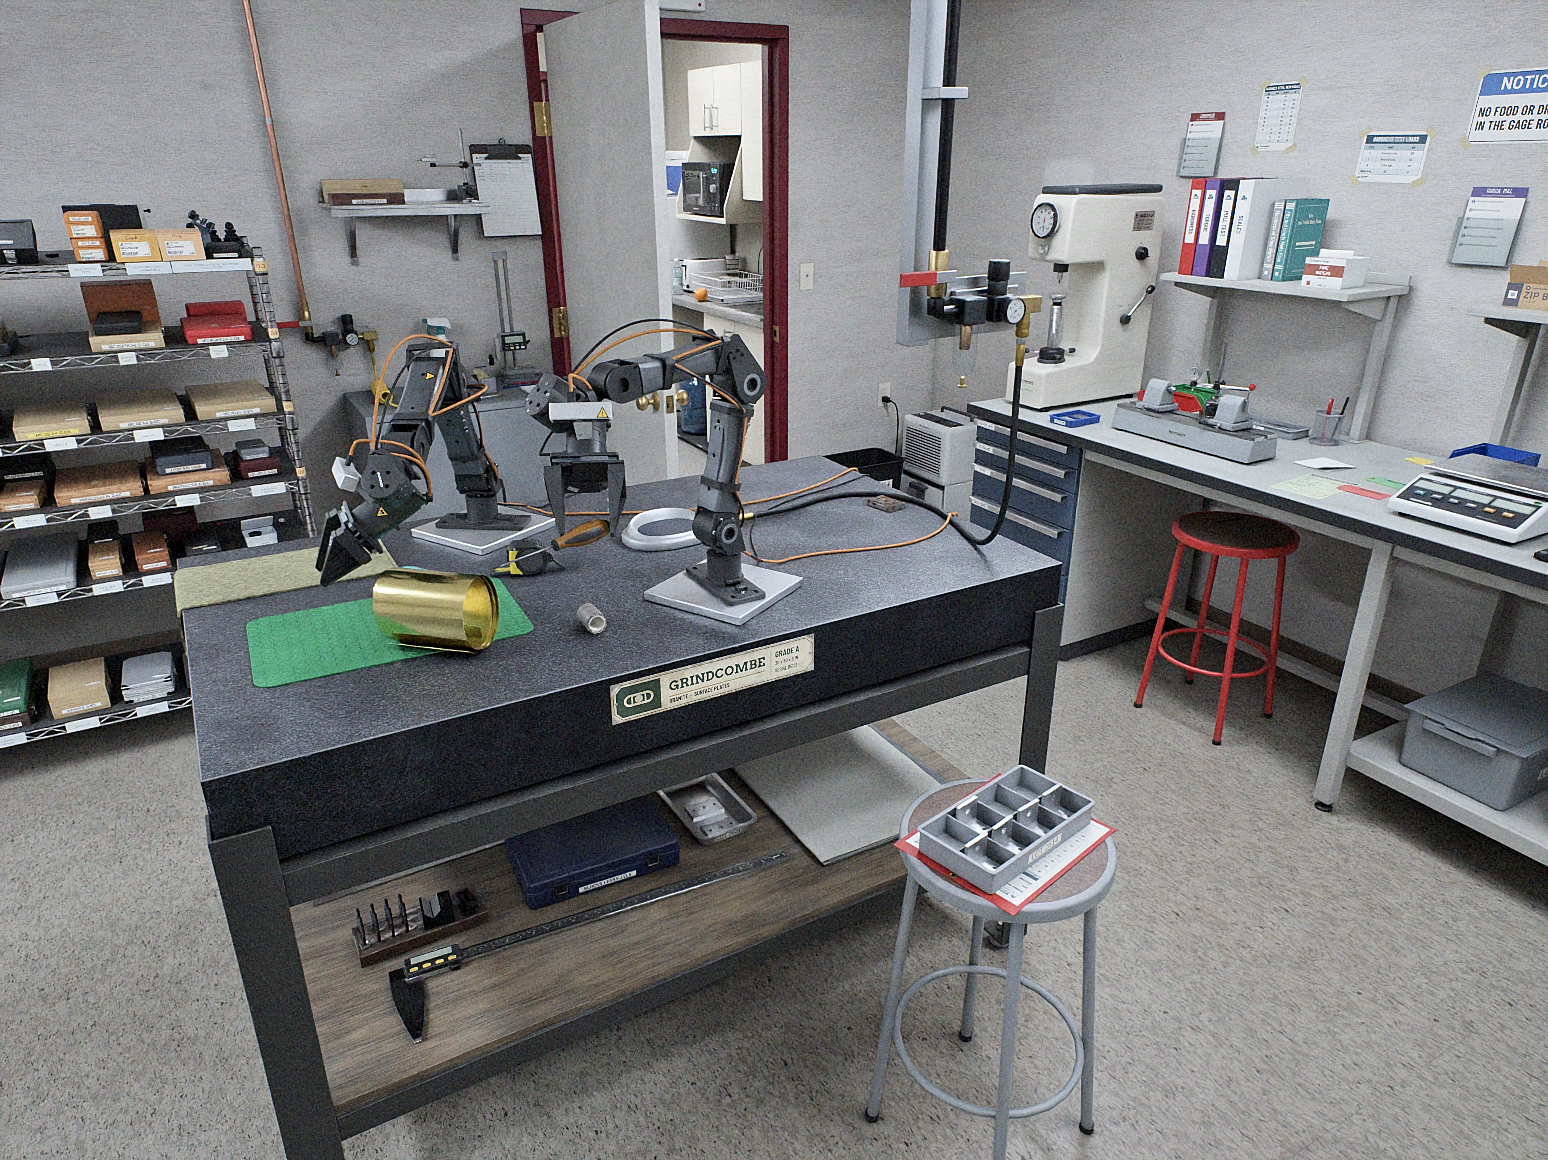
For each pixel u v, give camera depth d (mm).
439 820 1553
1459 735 2598
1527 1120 1997
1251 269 3264
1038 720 2157
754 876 2120
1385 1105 2022
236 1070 2104
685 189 6145
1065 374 3623
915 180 1668
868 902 2091
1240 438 3033
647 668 1633
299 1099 1573
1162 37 3661
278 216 3509
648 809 2230
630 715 1646
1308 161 3294
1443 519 2503
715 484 1794
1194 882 2619
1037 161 4270
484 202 3616
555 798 1626
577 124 3566
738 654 1713
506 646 1704
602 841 2129
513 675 1610
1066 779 3043
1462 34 2867
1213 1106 2016
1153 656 3353
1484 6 2812
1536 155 2772
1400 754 2815
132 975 2347
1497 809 2579
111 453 3502
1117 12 3802
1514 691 2776
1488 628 3000
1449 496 2536
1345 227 3233
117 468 3097
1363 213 3179
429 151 3669
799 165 4392
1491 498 2481
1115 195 3471
